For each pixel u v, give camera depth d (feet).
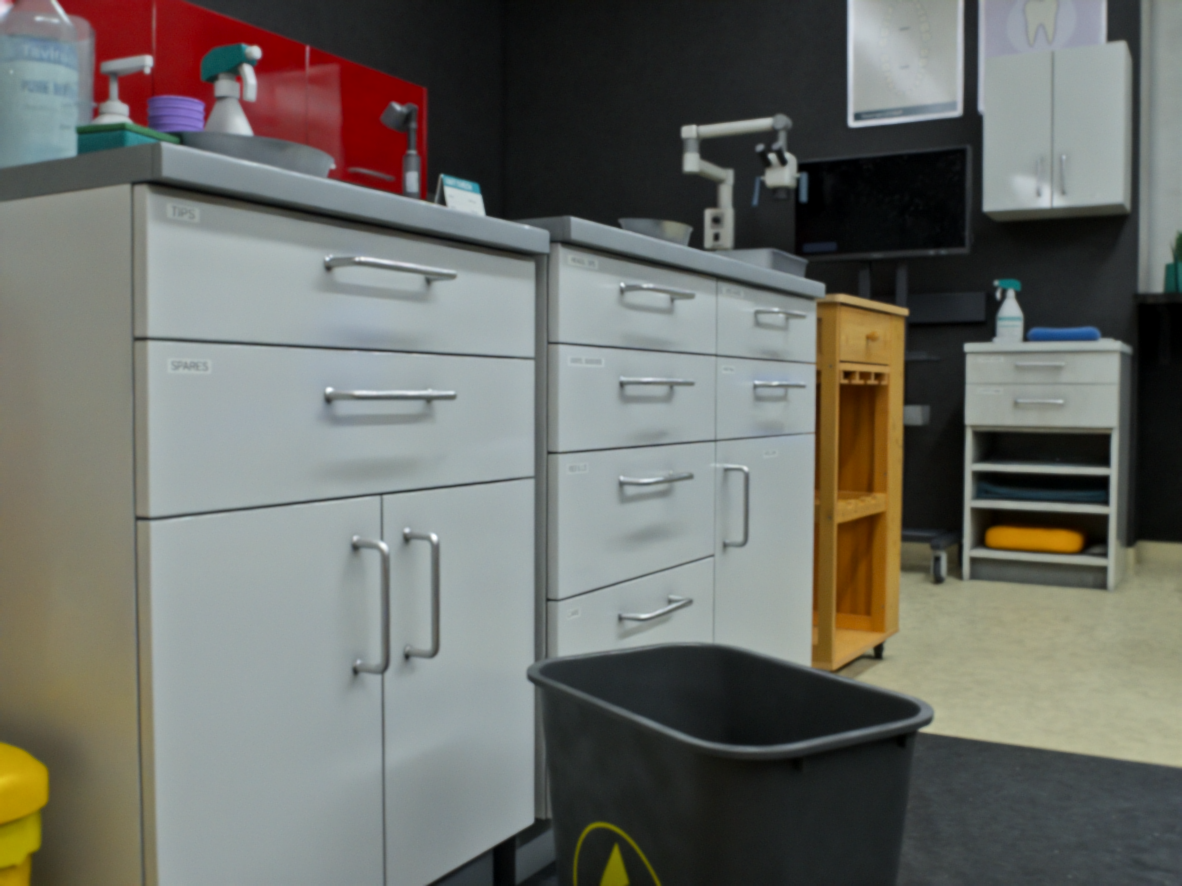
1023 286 14.450
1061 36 14.065
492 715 4.619
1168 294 12.961
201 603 3.313
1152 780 6.429
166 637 3.206
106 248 3.193
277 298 3.543
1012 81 13.579
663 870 3.256
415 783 4.198
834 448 8.080
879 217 13.976
